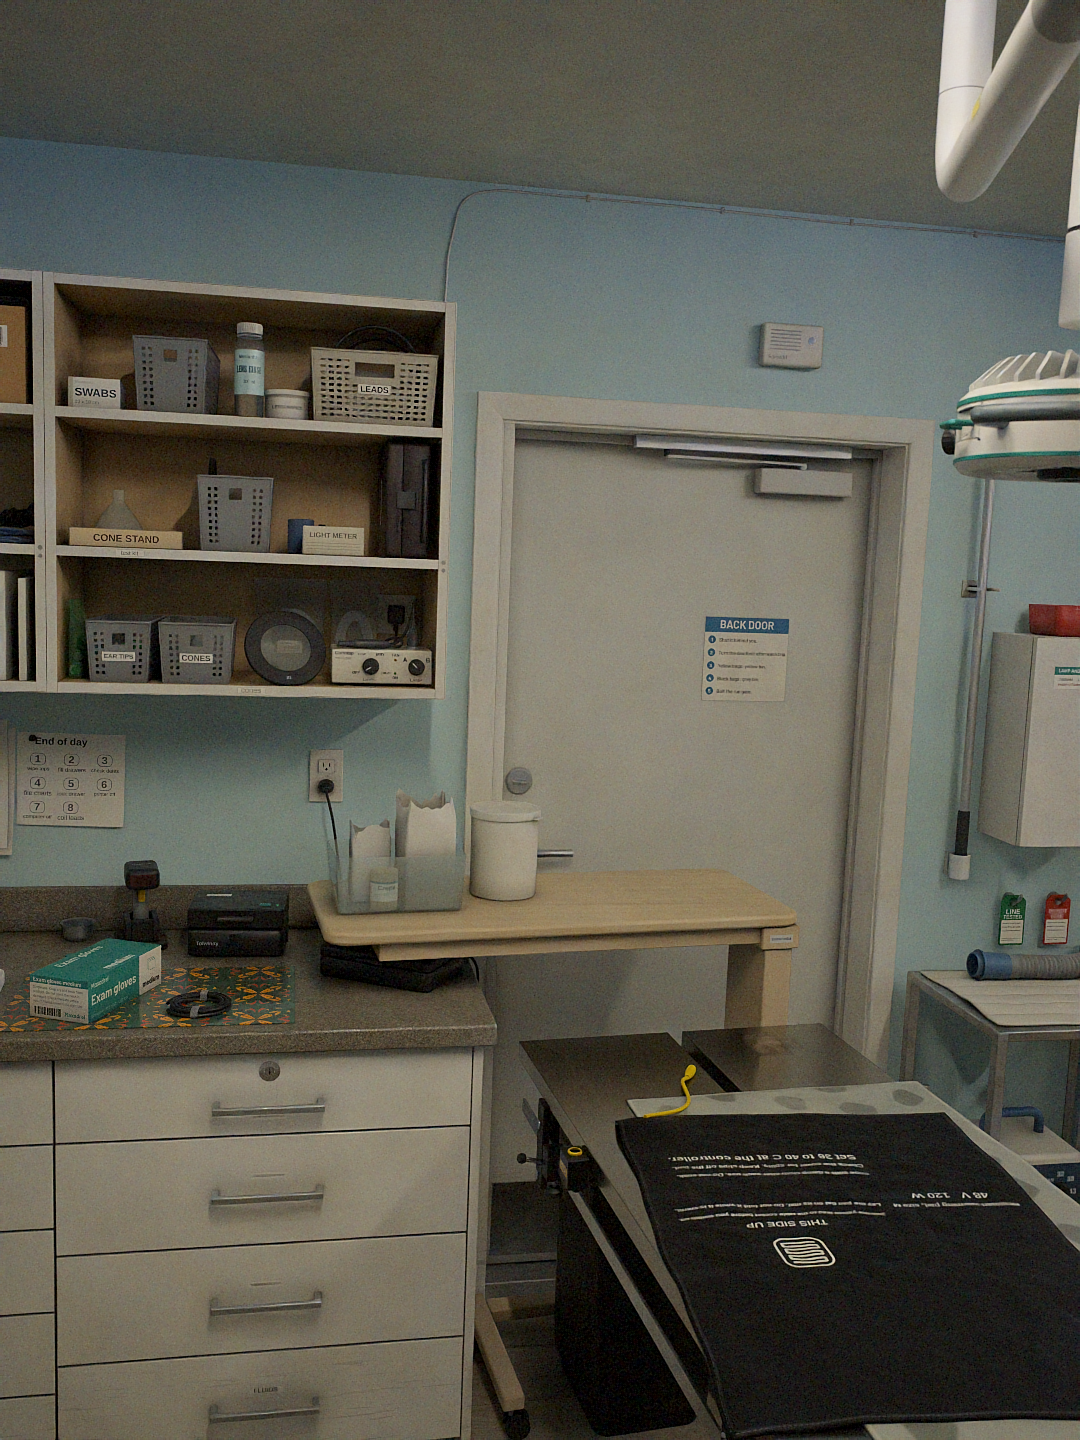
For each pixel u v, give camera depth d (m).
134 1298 2.238
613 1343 2.534
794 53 1.968
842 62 1.995
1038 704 2.891
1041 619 2.973
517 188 2.715
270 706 2.759
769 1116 2.054
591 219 2.752
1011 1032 2.679
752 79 2.078
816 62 1.999
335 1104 2.260
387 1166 2.292
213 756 2.751
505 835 2.545
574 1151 1.952
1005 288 2.946
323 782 2.767
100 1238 2.213
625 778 3.081
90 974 2.222
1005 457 1.139
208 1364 2.278
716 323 2.832
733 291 2.829
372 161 2.587
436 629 2.489
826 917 3.227
